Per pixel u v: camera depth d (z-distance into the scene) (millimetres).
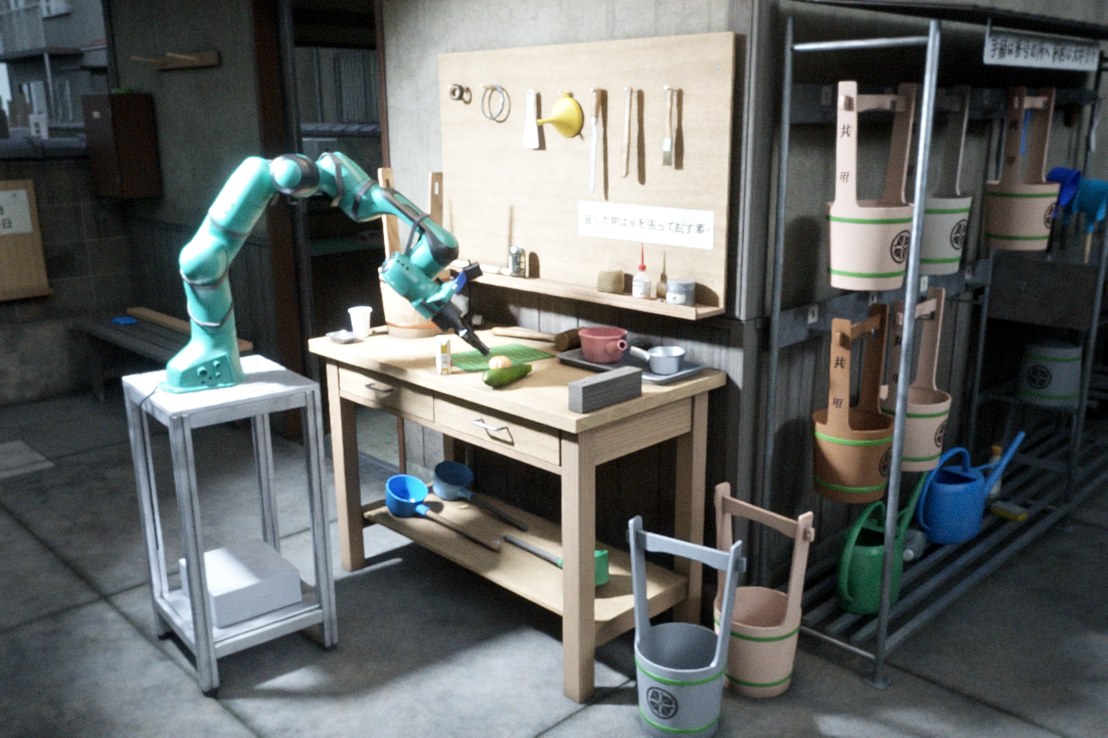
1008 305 3595
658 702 2363
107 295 5518
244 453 4459
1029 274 3521
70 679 2681
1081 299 3412
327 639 2791
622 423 2476
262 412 2529
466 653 2793
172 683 2658
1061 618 2956
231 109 4435
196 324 2561
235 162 4504
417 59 3411
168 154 5000
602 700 2564
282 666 2735
